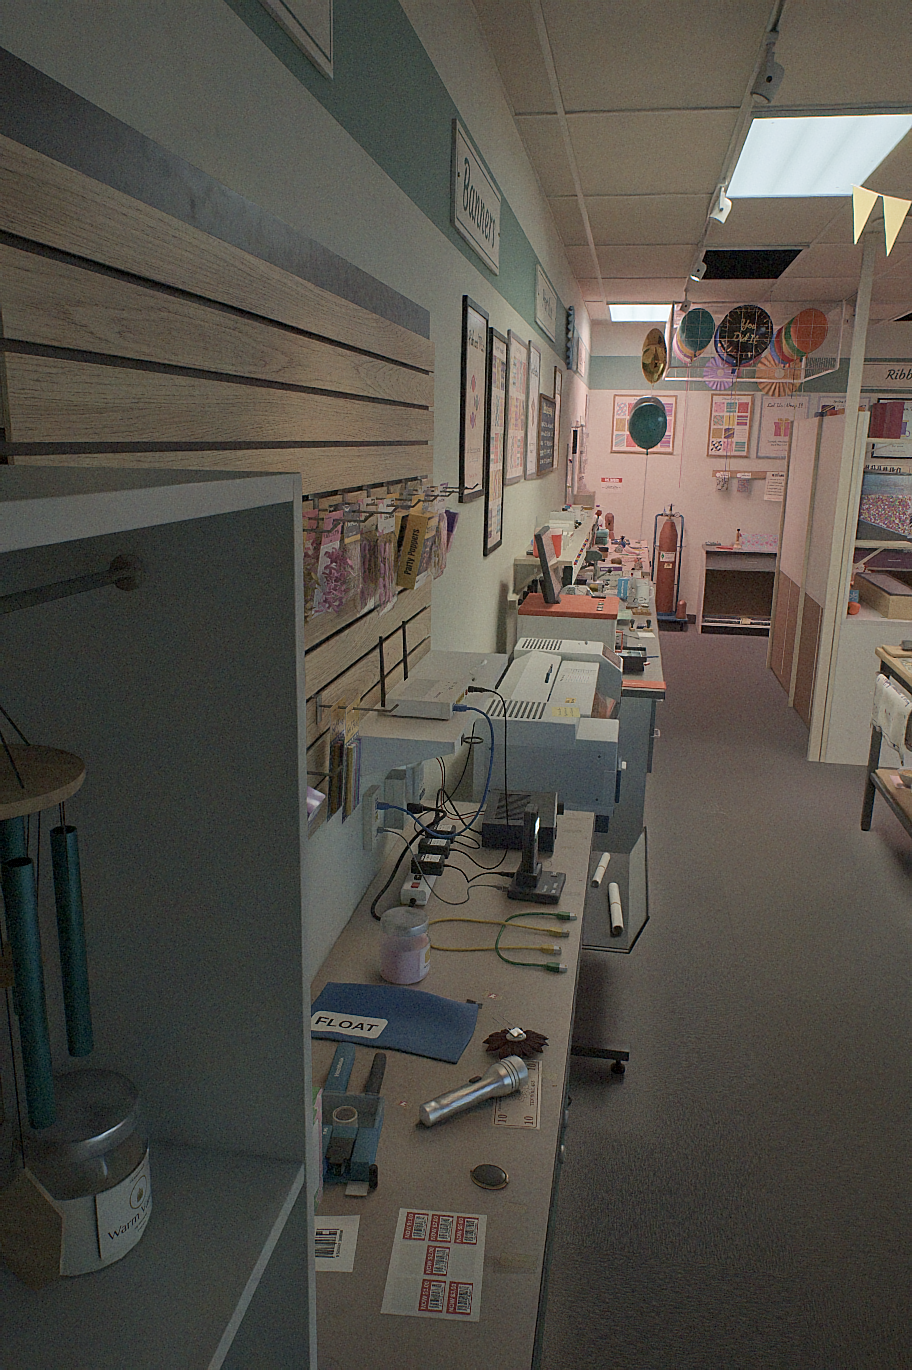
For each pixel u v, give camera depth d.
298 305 1.378
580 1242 2.345
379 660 1.961
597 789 2.661
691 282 7.045
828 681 5.821
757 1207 2.463
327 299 1.502
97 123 0.877
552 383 5.710
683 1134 2.718
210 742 0.716
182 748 0.721
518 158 3.692
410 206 2.078
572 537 4.984
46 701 0.731
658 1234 2.373
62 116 0.825
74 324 0.838
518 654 3.541
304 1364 0.836
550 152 3.911
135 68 0.953
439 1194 1.233
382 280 1.894
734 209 4.811
